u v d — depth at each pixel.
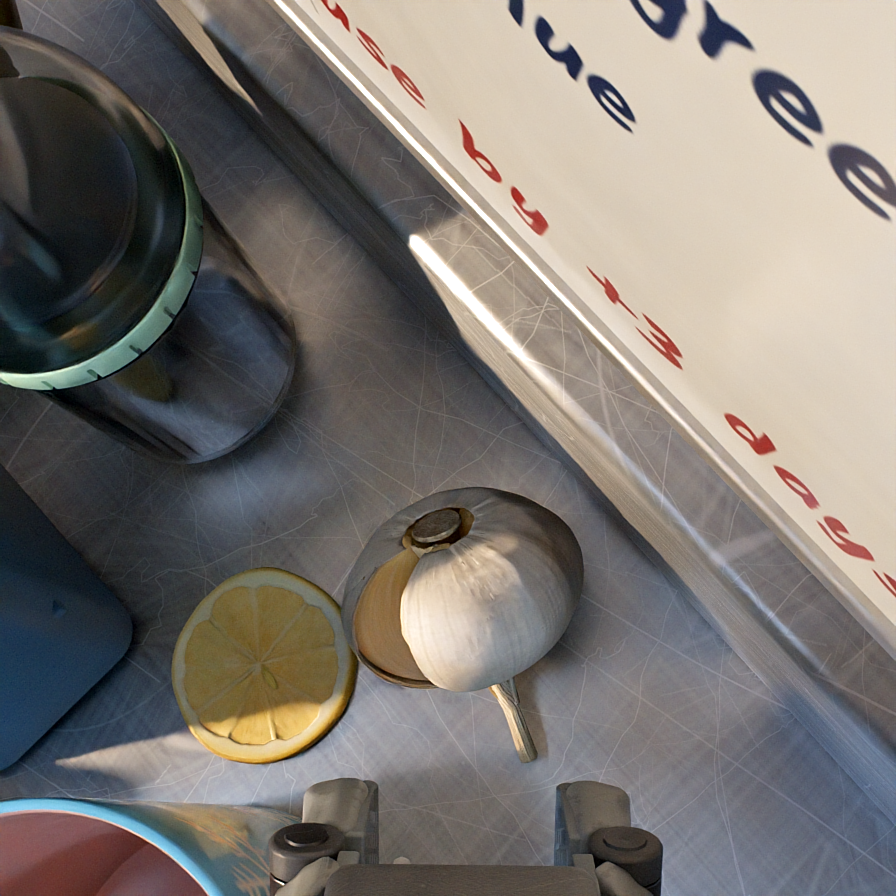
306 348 0.428
